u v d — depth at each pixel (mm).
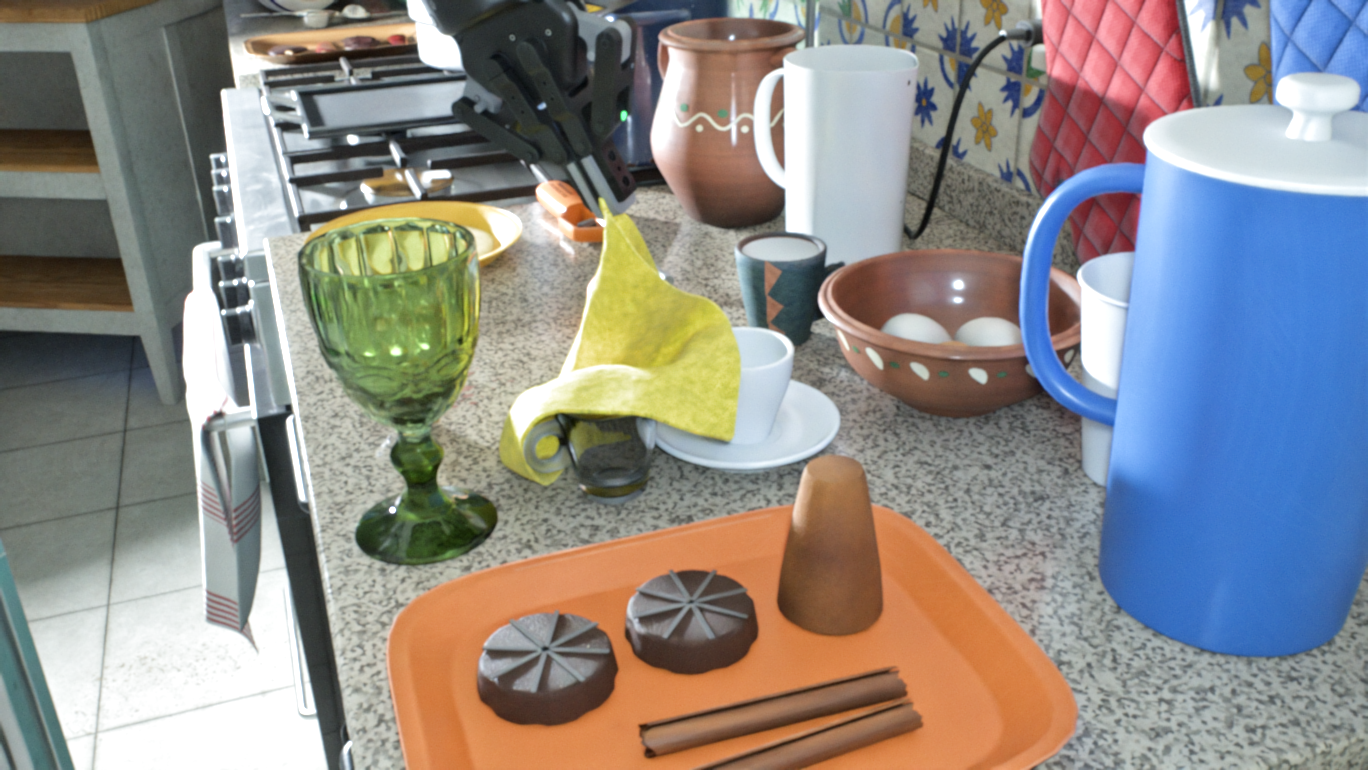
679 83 1078
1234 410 519
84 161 2637
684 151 1080
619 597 618
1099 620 598
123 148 2605
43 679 981
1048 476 721
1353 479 526
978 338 798
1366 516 540
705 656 560
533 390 726
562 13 626
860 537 572
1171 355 533
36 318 2804
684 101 1074
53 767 1009
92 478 2569
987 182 1080
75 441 2718
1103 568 618
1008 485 713
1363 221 469
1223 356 512
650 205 1198
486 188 1347
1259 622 559
